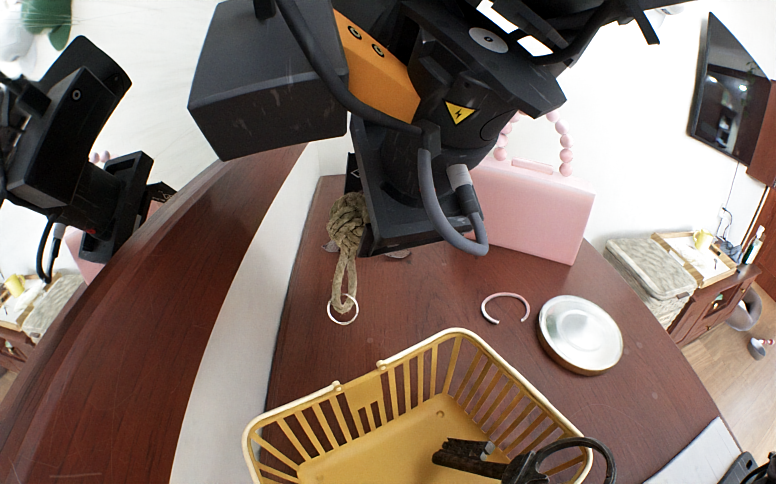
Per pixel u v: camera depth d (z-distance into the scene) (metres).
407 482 0.176
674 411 0.179
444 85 0.098
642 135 0.713
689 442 0.145
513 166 0.383
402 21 0.098
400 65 0.110
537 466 0.121
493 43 0.091
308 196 0.572
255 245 0.269
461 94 0.097
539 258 0.412
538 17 0.061
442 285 0.366
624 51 0.539
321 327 0.311
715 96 0.523
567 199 0.347
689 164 0.780
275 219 0.341
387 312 0.330
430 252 0.425
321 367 0.268
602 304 0.325
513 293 0.346
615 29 0.498
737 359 0.815
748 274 0.727
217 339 0.175
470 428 0.209
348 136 0.691
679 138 0.710
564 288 0.355
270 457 0.189
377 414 0.229
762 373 0.663
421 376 0.204
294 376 0.258
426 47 0.094
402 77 0.105
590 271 0.383
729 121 0.576
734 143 0.639
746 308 1.089
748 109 0.518
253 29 0.066
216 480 0.125
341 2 0.104
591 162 0.777
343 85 0.068
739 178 0.828
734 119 0.566
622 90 0.621
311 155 0.614
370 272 0.388
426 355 0.281
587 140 0.731
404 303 0.341
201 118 0.063
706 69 0.466
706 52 0.428
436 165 0.143
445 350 0.285
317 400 0.159
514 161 0.379
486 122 0.110
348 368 0.268
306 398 0.156
